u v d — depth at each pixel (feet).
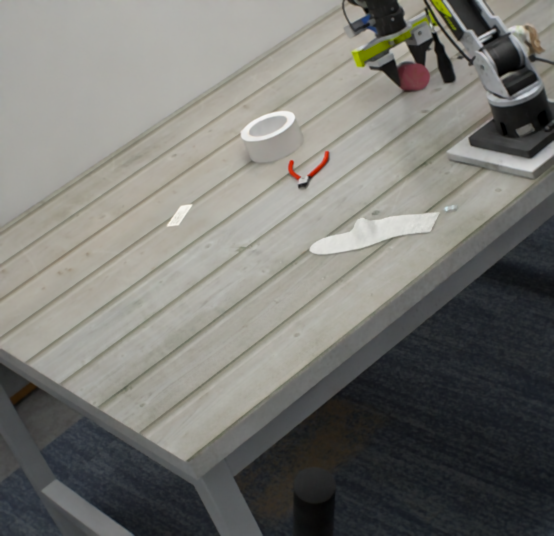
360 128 8.337
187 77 9.601
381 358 10.612
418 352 10.506
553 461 8.948
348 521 9.173
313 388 6.505
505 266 11.066
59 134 9.105
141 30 9.297
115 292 7.690
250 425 6.283
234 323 6.968
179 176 8.676
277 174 8.209
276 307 6.954
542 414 9.383
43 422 11.521
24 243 8.665
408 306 6.709
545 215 7.205
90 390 6.915
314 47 9.694
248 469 10.033
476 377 9.992
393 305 6.648
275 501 9.613
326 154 8.141
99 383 6.941
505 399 9.662
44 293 7.988
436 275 6.776
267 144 8.323
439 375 10.170
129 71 9.314
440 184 7.415
